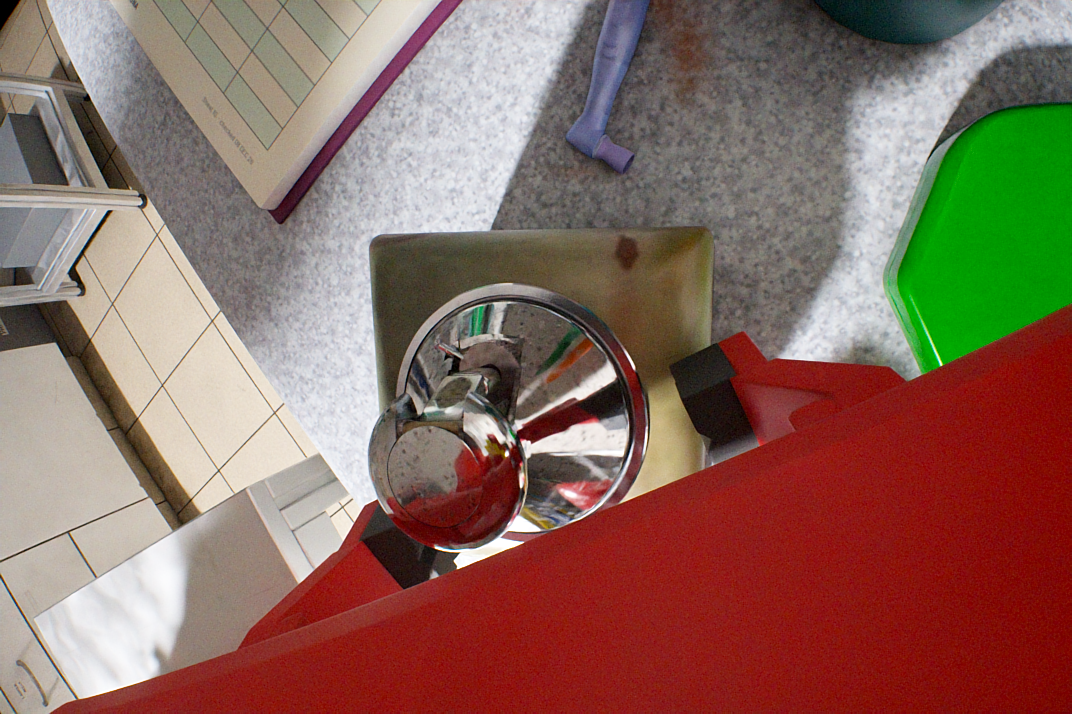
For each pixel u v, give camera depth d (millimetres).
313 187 199
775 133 153
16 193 1063
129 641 428
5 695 889
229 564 367
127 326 1512
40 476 1237
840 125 148
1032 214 121
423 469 81
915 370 154
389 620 58
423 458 81
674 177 163
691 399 87
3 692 890
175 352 1469
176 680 70
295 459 1409
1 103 1560
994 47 132
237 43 185
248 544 357
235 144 192
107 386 1587
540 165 174
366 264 198
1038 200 120
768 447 53
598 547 52
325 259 203
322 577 95
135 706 68
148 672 429
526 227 179
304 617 86
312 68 178
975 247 126
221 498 1519
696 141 160
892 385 62
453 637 51
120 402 1580
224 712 58
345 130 188
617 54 151
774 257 160
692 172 162
